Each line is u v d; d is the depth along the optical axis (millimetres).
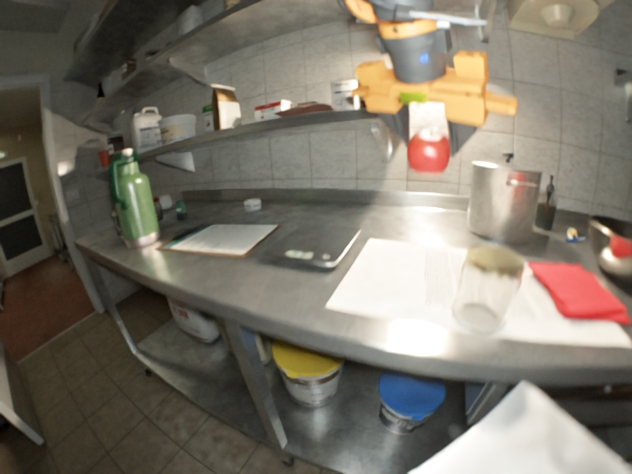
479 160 711
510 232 491
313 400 784
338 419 759
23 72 723
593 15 225
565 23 289
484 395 273
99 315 1663
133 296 1978
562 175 574
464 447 142
